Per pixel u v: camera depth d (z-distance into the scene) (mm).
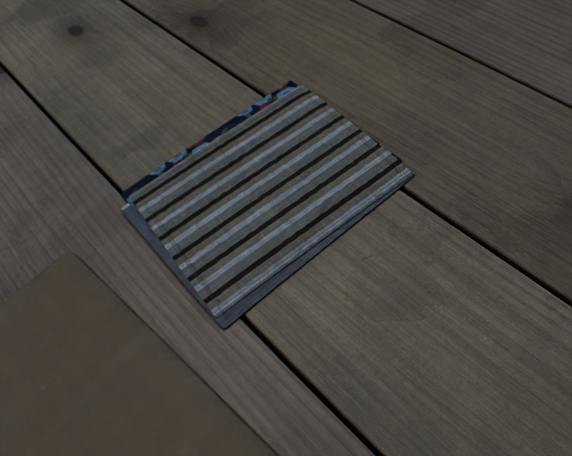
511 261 660
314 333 627
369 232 698
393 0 970
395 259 672
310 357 612
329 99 841
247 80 887
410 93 831
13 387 210
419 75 852
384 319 629
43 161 833
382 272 664
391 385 586
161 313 660
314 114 818
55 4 1096
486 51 869
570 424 549
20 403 206
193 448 192
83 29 1029
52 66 973
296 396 589
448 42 890
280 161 772
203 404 199
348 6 973
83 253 723
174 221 731
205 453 190
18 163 837
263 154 783
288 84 868
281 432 569
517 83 822
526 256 657
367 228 701
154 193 763
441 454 544
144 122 857
